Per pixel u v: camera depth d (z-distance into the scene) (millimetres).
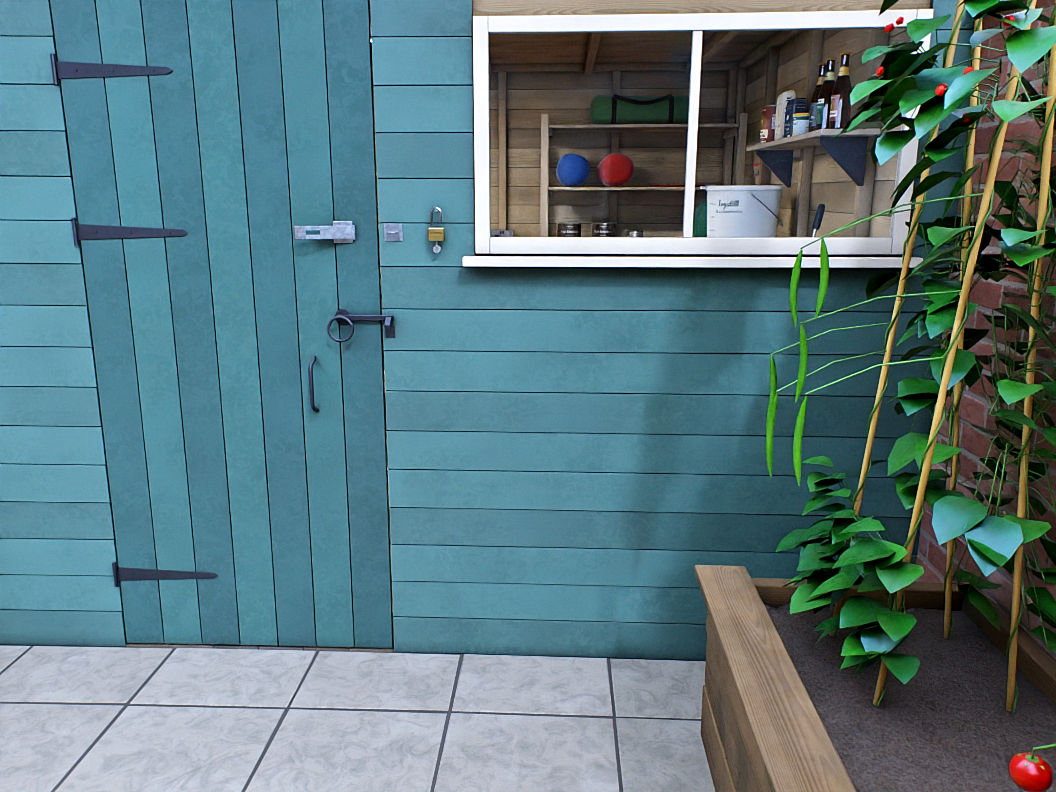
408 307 2433
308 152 2346
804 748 1466
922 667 1867
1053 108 1450
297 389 2503
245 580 2653
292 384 2500
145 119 2348
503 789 2074
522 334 2433
